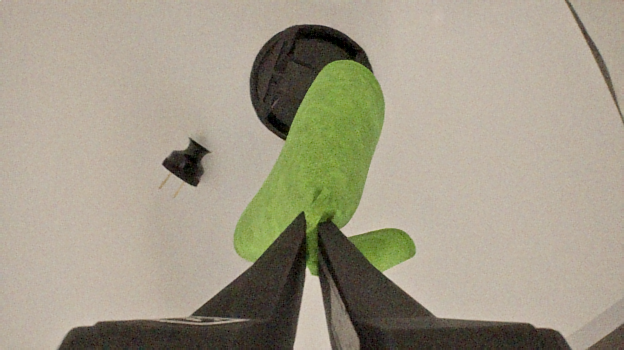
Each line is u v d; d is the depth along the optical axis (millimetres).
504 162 305
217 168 307
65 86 296
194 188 309
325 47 285
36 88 296
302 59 286
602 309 326
